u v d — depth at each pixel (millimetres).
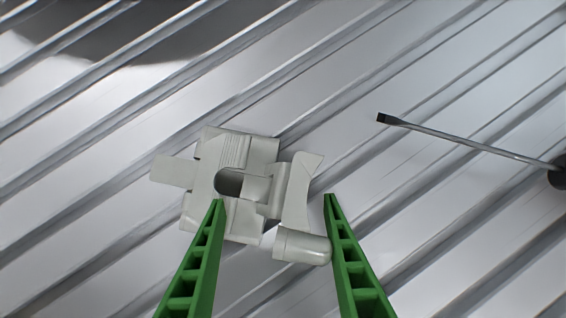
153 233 173
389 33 179
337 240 103
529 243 171
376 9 184
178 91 174
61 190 165
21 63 180
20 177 170
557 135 169
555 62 176
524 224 161
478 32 179
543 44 178
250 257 159
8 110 172
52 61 177
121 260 159
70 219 174
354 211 163
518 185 175
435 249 169
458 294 156
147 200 164
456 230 173
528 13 181
